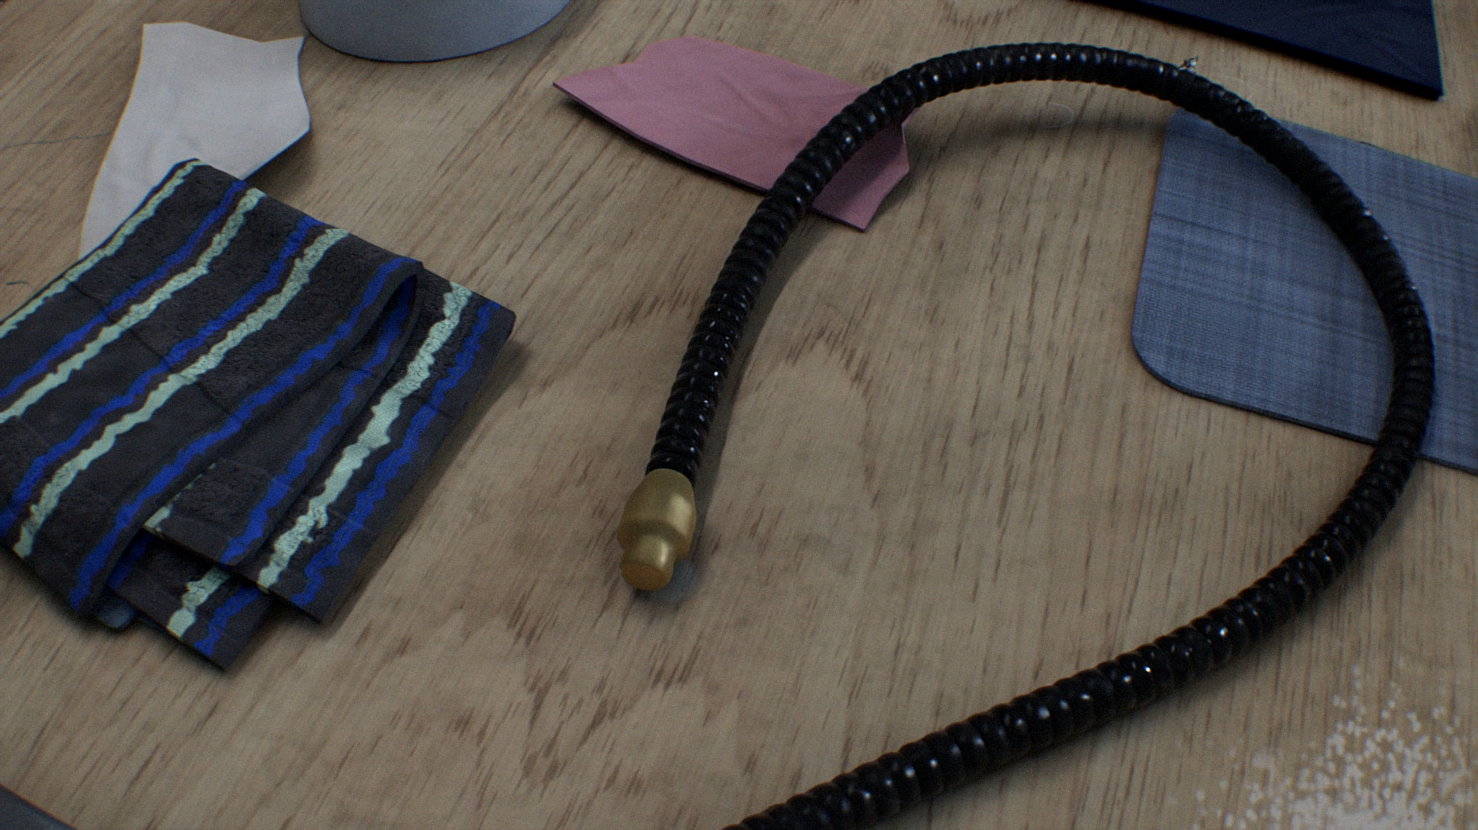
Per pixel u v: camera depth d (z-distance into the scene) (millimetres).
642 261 405
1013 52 436
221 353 345
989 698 309
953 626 323
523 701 305
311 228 363
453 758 295
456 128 447
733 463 354
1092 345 387
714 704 307
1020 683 312
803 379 375
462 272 400
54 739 289
